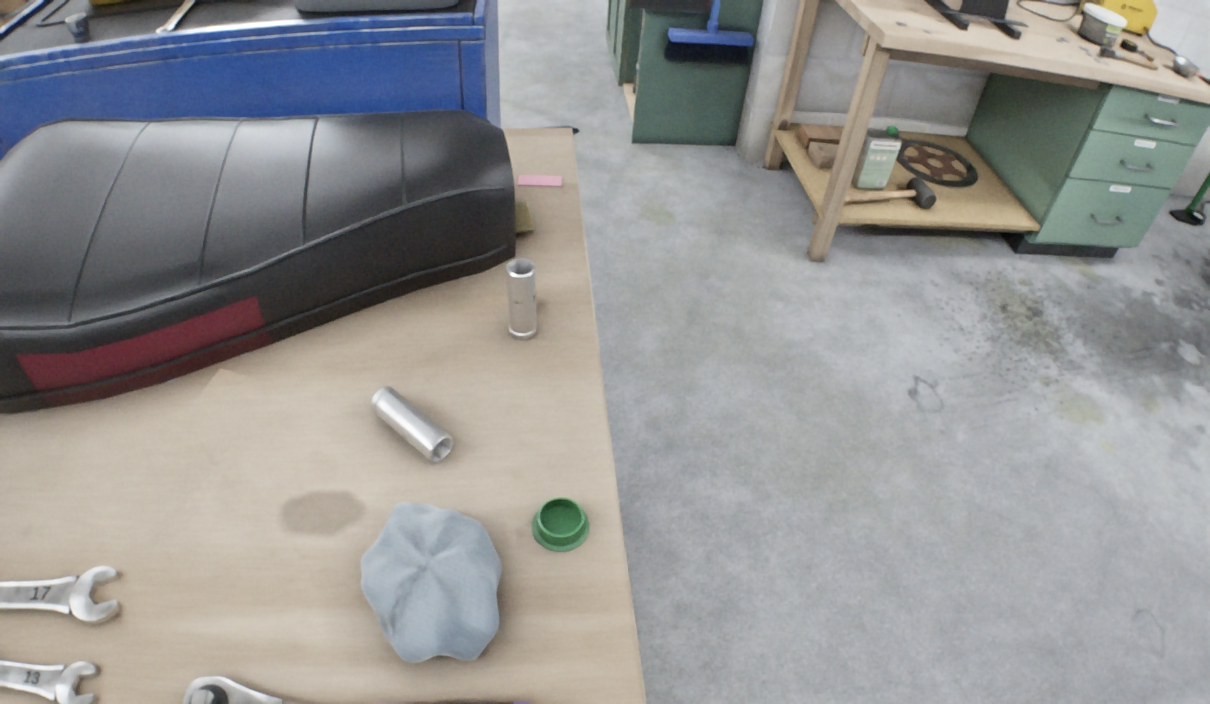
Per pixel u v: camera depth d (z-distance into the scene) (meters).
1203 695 1.192
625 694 0.377
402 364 0.529
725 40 2.111
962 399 1.726
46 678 0.327
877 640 1.270
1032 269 2.164
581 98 2.645
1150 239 2.421
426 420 0.470
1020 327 1.949
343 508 0.440
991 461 1.594
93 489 0.422
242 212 0.509
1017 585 1.366
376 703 0.358
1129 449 1.656
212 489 0.436
